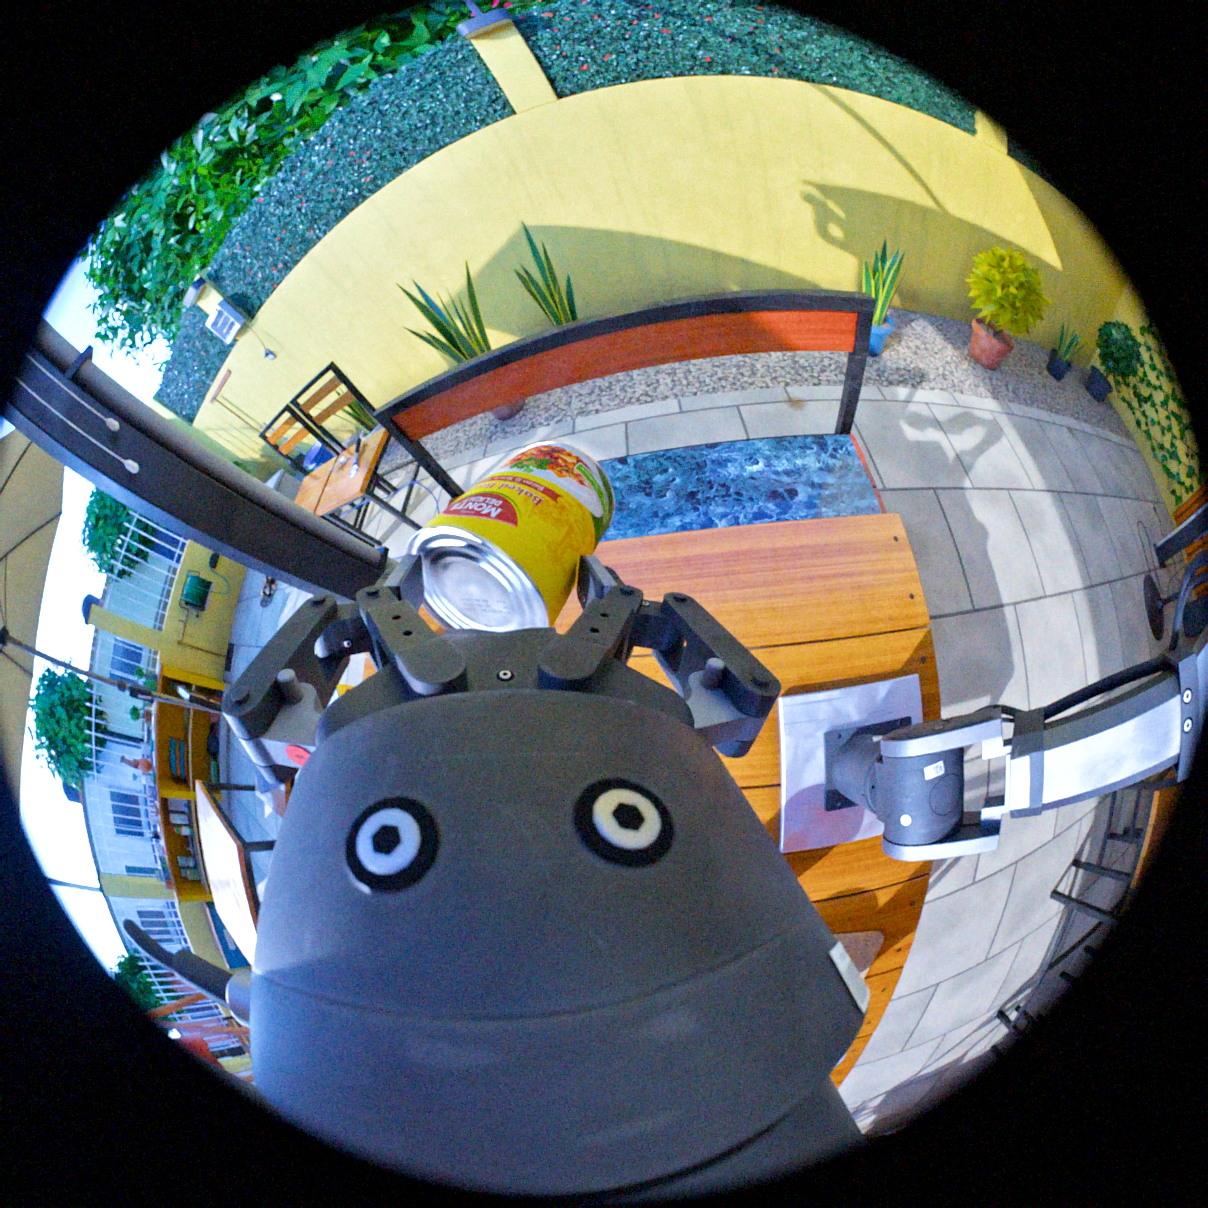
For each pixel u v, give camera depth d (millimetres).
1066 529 561
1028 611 621
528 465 166
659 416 1394
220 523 420
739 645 97
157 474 263
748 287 1417
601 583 130
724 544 376
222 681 2122
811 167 570
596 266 1395
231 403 1718
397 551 1655
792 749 277
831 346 468
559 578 146
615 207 1036
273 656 63
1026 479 708
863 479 594
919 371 1043
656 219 1090
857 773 197
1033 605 613
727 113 408
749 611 344
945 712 693
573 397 1612
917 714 239
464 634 89
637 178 861
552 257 1332
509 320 1731
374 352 1780
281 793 855
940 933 371
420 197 835
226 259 606
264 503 535
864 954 158
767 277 1321
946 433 925
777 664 318
